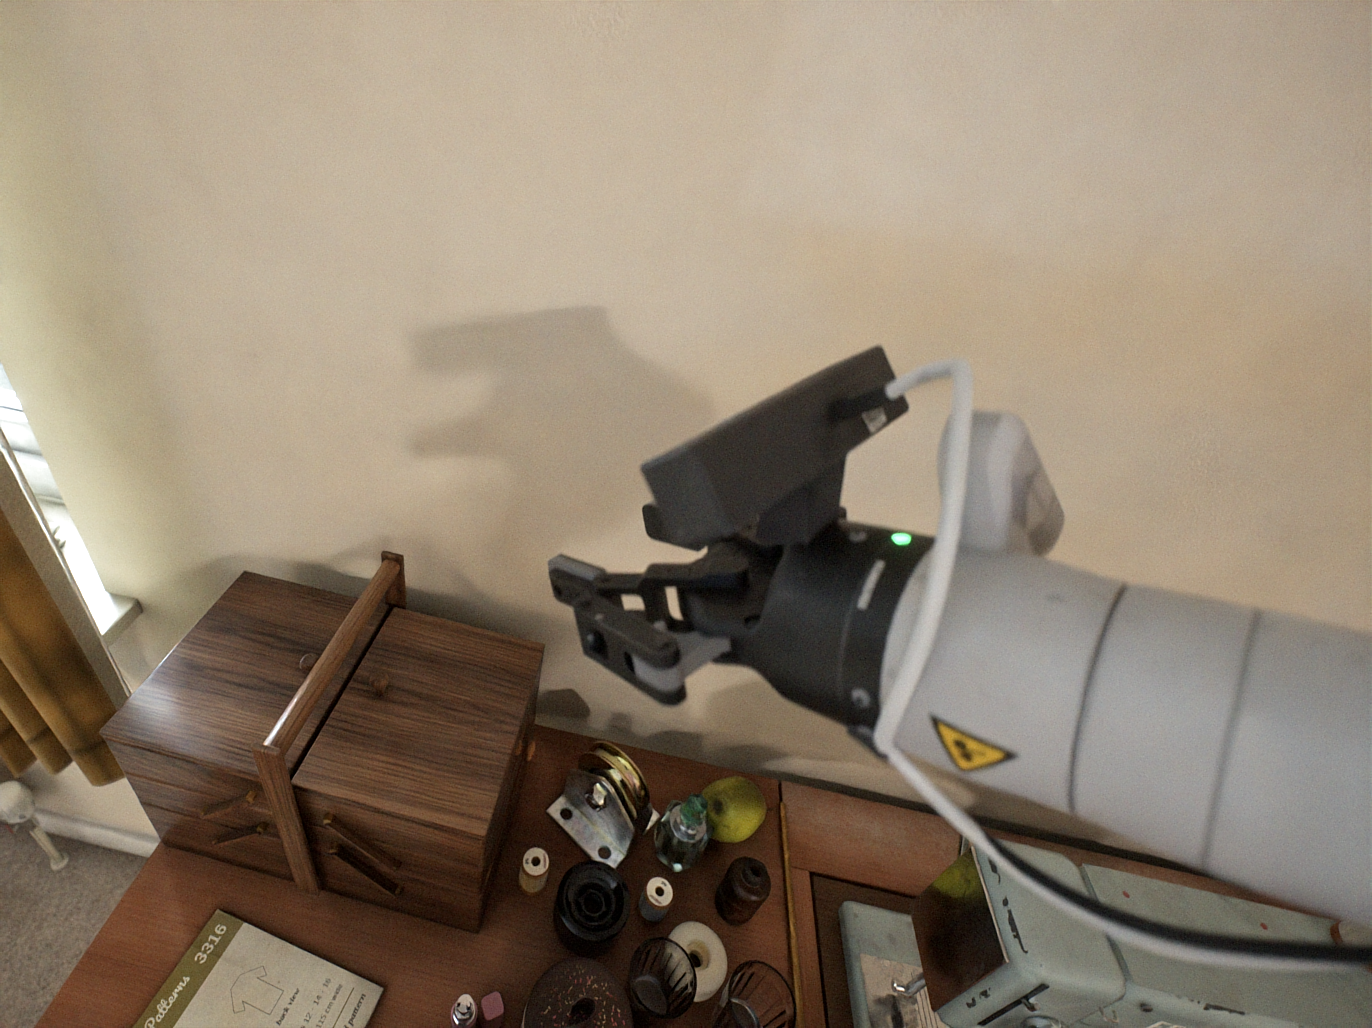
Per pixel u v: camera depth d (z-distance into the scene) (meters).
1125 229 0.399
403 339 0.529
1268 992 0.403
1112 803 0.166
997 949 0.417
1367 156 0.360
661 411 0.527
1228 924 0.433
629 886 0.649
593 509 0.598
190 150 0.469
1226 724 0.148
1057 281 0.422
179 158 0.474
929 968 0.483
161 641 0.850
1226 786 0.147
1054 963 0.401
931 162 0.396
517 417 0.554
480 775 0.519
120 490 0.693
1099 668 0.167
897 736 0.208
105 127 0.470
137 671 0.904
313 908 0.600
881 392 0.219
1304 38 0.337
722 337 0.482
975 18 0.354
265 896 0.603
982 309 0.440
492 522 0.629
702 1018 0.570
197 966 0.551
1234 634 0.158
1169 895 0.444
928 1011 0.572
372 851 0.524
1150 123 0.367
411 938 0.591
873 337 0.464
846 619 0.212
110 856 1.280
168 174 0.482
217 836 0.581
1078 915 0.196
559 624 0.698
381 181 0.459
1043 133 0.378
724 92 0.393
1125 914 0.188
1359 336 0.411
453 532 0.646
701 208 0.433
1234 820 0.147
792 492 0.229
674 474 0.199
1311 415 0.444
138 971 0.548
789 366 0.487
